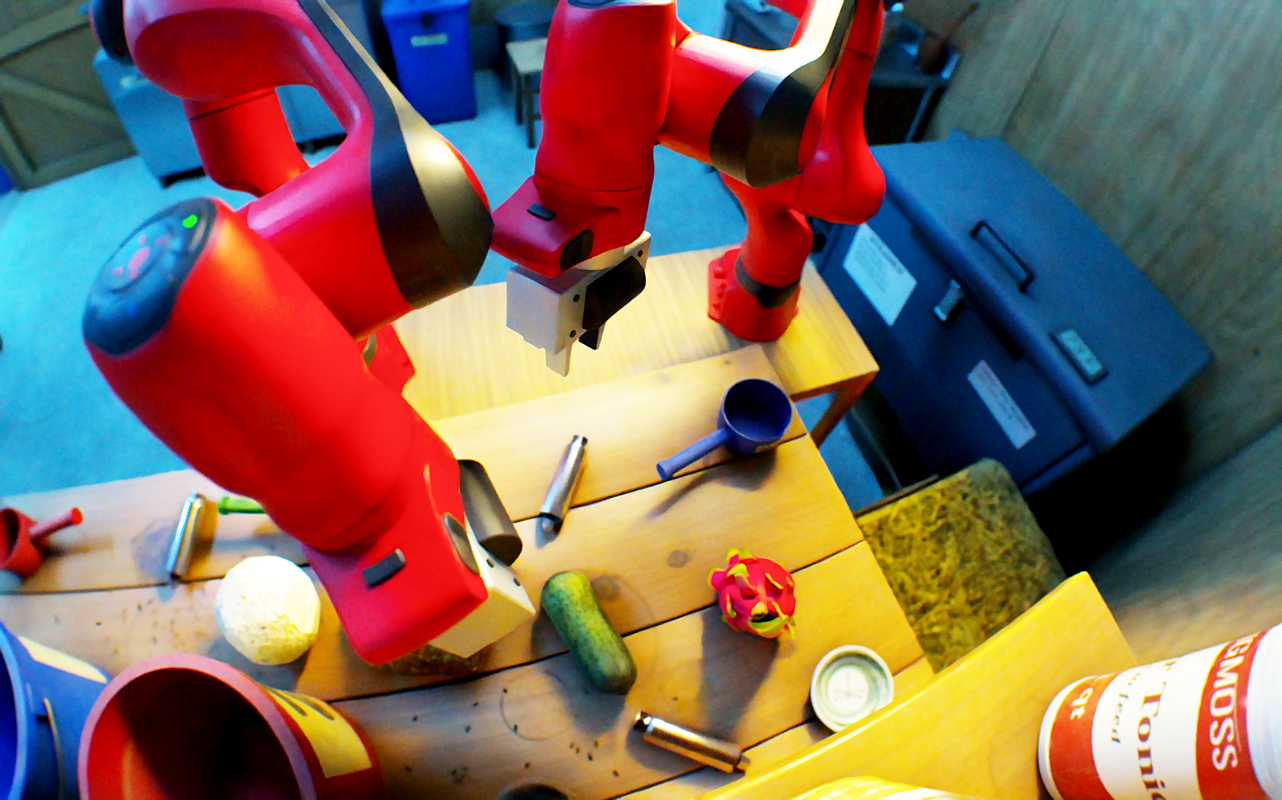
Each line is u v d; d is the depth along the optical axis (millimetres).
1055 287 1001
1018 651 260
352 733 376
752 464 658
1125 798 143
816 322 1023
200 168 2367
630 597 537
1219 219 931
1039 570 754
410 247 234
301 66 271
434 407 830
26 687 207
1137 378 845
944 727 232
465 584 194
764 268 863
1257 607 310
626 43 296
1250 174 830
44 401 1361
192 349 133
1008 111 1509
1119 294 1011
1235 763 95
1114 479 1312
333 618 476
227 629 365
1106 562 967
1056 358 869
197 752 309
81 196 2158
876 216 1309
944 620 706
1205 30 845
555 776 403
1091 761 171
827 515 616
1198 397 1037
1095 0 1109
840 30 383
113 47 314
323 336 182
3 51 1561
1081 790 170
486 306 981
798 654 502
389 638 181
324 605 484
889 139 2090
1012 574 749
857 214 734
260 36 260
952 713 237
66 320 1620
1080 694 214
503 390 866
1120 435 757
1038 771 206
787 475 651
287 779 346
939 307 1122
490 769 400
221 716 346
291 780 347
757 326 958
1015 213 1170
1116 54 1102
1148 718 154
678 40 369
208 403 139
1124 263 1094
